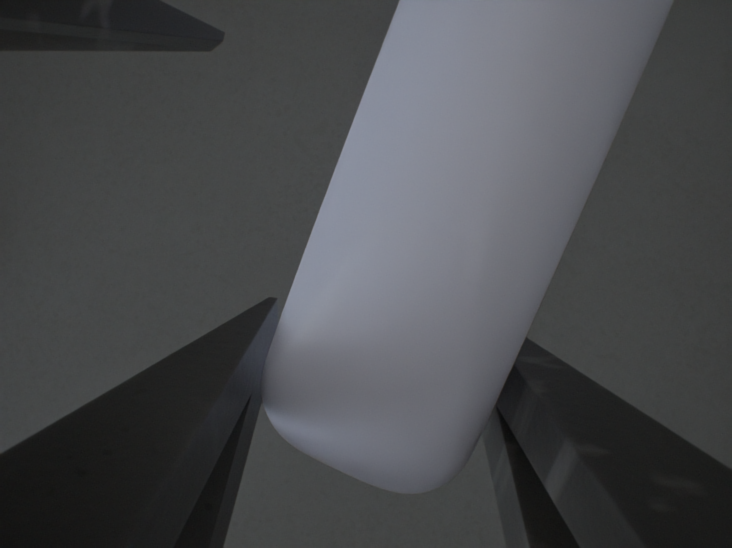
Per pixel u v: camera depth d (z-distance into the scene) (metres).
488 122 0.069
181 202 0.407
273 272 0.400
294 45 0.414
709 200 0.392
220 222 0.405
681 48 0.402
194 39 0.098
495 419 0.096
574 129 0.071
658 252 0.390
